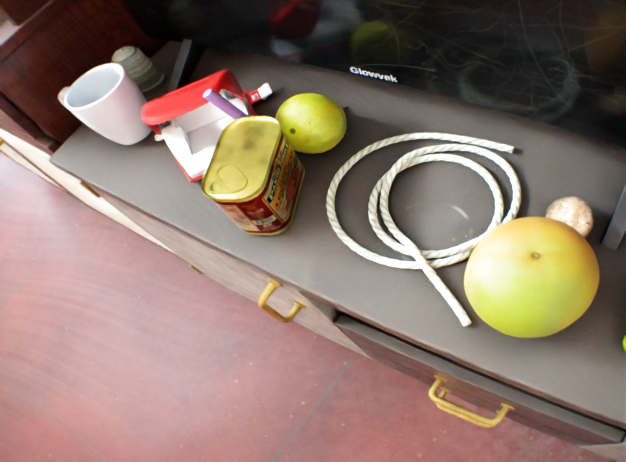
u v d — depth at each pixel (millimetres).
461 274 430
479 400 702
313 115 488
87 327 1208
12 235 1475
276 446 937
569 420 511
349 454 894
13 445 1062
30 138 720
